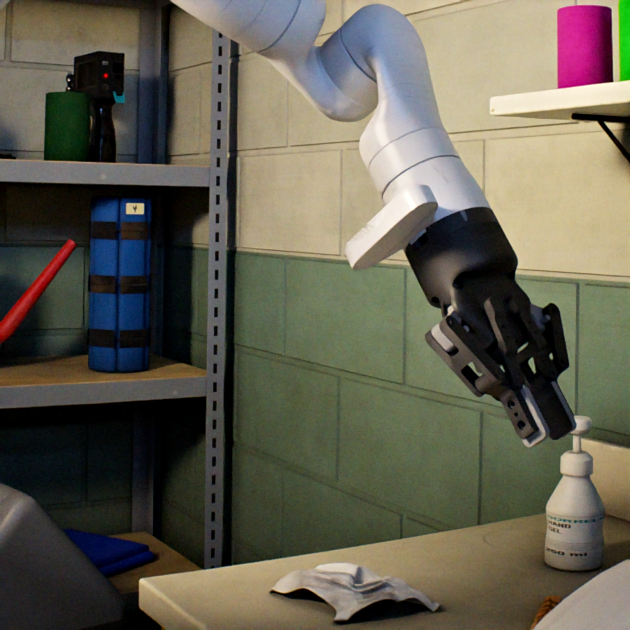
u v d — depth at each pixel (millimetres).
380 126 894
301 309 2128
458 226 838
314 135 2123
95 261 2342
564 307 1514
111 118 2441
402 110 892
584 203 1494
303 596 1099
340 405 1997
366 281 1941
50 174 2178
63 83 2622
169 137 2714
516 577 1152
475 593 1104
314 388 2070
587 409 1462
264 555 2206
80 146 2299
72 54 2637
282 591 1091
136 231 2343
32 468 2517
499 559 1217
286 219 2197
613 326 1431
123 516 2610
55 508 2538
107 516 2592
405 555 1236
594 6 1280
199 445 2483
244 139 2371
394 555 1237
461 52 1746
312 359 2082
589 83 1273
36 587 1668
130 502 2623
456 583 1137
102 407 2608
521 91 1619
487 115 1683
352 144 2012
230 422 2357
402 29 926
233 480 2332
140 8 2726
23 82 2577
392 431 1847
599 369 1448
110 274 2323
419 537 1307
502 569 1181
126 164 2254
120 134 2679
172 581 1140
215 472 2292
